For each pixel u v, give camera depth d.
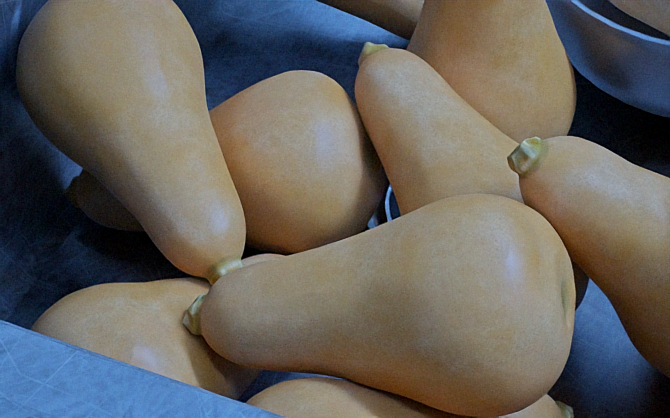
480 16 0.627
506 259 0.513
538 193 0.546
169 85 0.600
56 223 0.676
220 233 0.585
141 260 0.665
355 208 0.626
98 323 0.554
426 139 0.606
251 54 0.743
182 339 0.562
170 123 0.595
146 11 0.606
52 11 0.606
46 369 0.405
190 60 0.614
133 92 0.595
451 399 0.524
